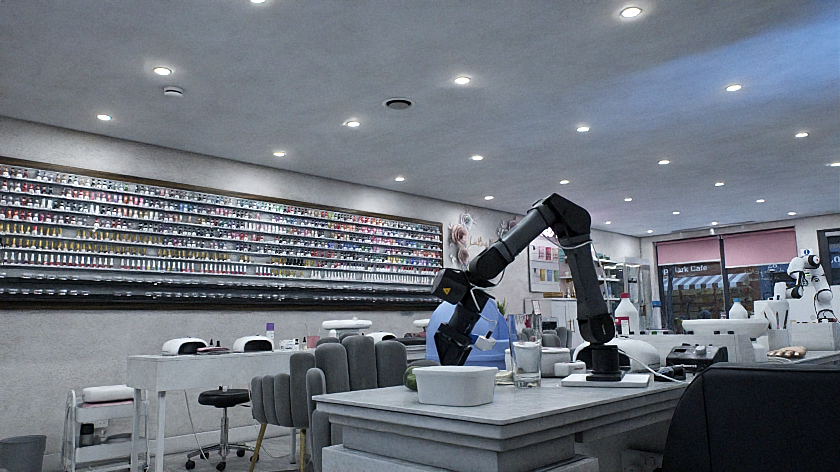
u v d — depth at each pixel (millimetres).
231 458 4204
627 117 4150
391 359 2189
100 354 4146
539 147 4824
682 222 8682
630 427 1281
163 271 4455
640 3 2661
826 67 3380
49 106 3748
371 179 5777
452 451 1037
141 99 3662
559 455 1088
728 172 5765
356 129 4297
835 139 4757
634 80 3513
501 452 976
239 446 4059
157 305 4431
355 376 2082
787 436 982
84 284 4071
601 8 2697
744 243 9050
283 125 4182
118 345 4233
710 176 5913
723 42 3051
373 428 1162
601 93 3704
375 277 5911
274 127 4221
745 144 4848
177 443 4425
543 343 2910
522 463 1011
